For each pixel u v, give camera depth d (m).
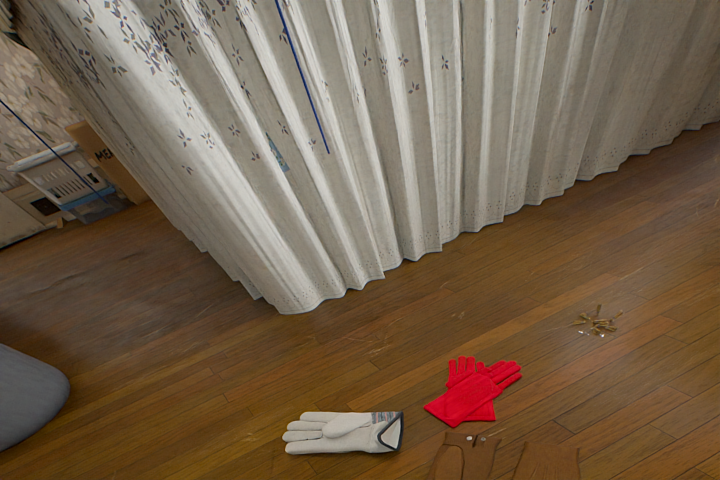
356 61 0.475
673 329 0.523
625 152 0.841
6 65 1.299
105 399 0.735
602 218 0.739
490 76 0.559
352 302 0.753
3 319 1.132
